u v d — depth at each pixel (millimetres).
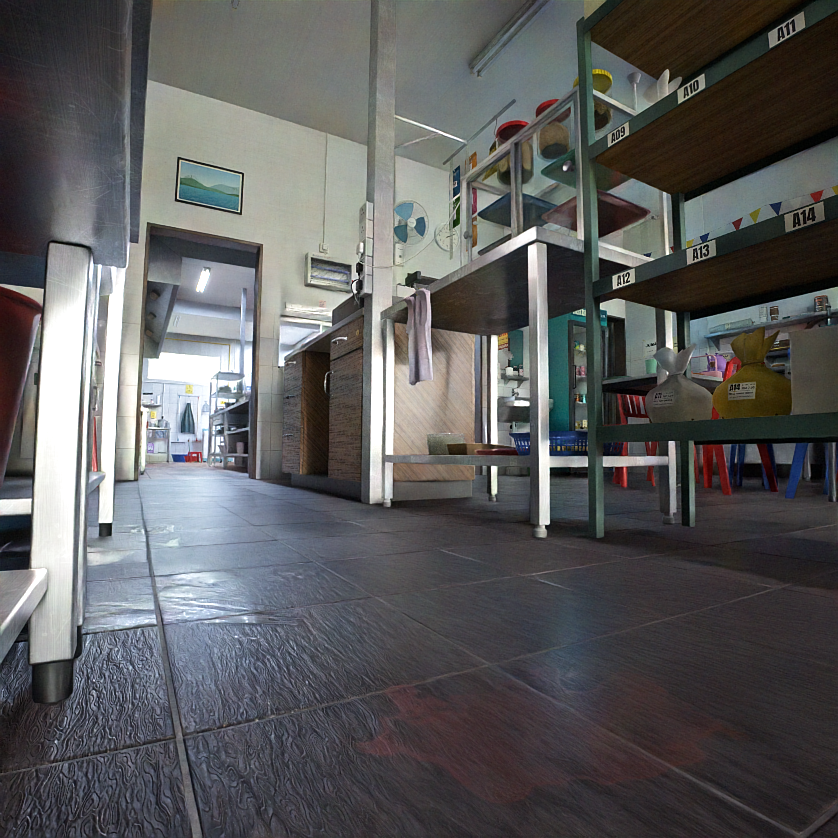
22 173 337
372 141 2438
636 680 495
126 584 842
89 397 546
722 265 1226
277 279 4719
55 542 439
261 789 327
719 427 1089
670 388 1368
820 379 998
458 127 4943
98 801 307
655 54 1565
